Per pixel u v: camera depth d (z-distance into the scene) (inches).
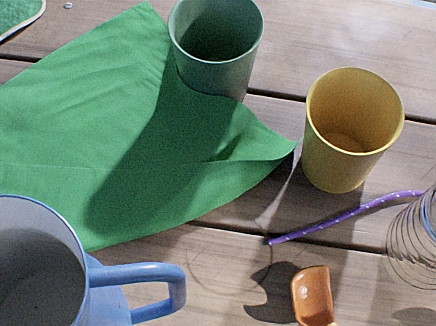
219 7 23.49
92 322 16.14
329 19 27.05
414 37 26.83
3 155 24.31
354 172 21.85
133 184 23.91
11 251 19.26
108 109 25.14
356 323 22.14
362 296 22.52
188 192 23.40
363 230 23.47
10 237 17.68
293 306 21.82
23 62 26.00
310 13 27.15
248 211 23.69
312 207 23.79
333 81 21.89
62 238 16.26
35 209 15.60
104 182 23.92
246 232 23.82
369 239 23.34
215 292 22.51
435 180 24.29
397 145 24.83
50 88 25.47
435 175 24.37
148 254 22.99
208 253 23.05
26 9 26.57
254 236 23.34
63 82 25.59
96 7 27.09
